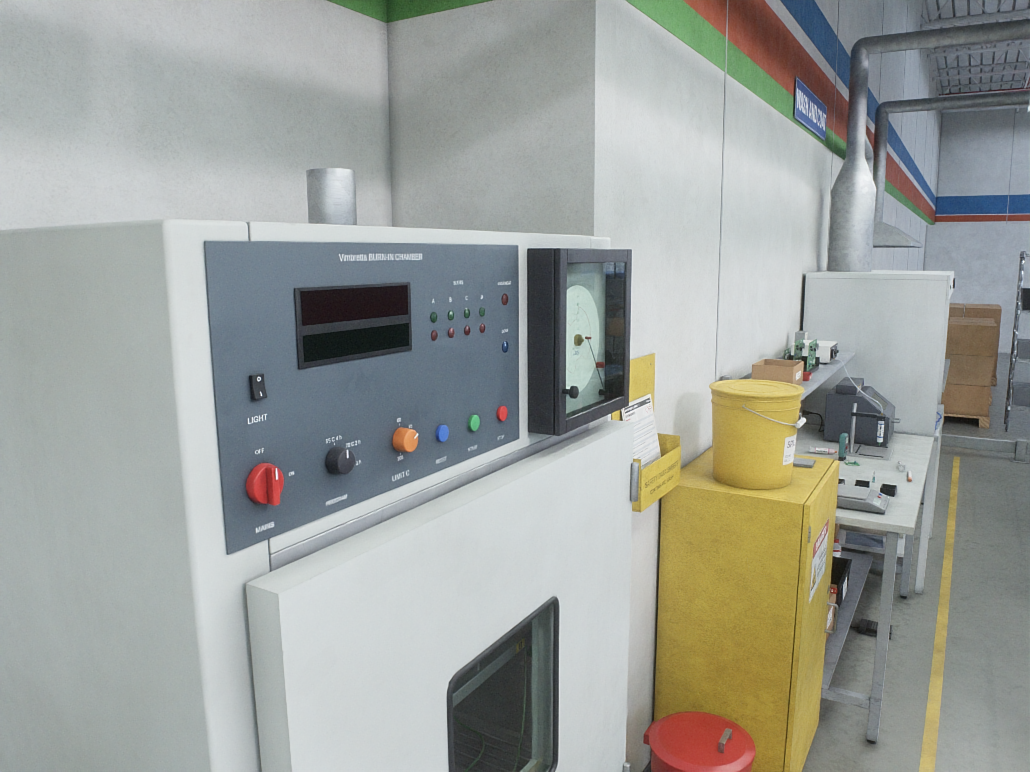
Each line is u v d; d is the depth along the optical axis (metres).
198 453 0.742
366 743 0.909
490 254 1.154
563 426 1.281
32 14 1.326
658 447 2.308
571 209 1.919
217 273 0.741
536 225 1.977
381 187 2.169
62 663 0.928
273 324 0.807
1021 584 4.223
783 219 3.711
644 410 2.251
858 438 3.793
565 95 1.881
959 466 6.643
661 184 2.265
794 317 4.129
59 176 1.398
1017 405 7.786
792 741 2.360
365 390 0.940
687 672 2.505
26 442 0.889
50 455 0.863
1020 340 7.768
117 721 0.877
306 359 0.848
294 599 0.790
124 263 0.732
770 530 2.292
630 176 2.062
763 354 3.567
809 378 3.135
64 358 0.816
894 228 6.019
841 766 2.729
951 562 4.554
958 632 3.697
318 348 0.862
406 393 1.009
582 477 1.372
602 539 1.474
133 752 0.869
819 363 3.472
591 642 1.471
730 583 2.383
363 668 0.894
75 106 1.411
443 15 2.027
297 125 1.884
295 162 1.889
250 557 0.809
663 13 2.172
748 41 2.948
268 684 0.802
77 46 1.402
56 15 1.363
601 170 1.904
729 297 2.991
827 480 2.483
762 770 2.417
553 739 1.366
